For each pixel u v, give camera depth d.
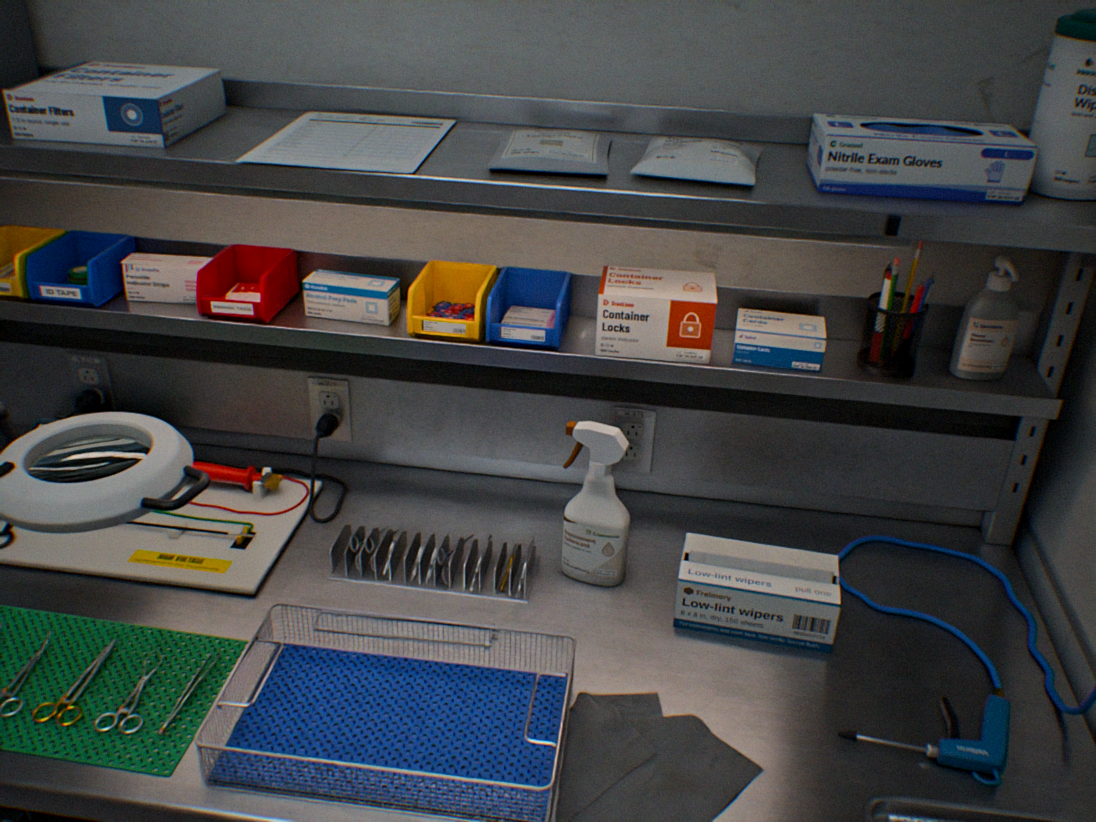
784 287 1.566
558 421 1.630
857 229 1.176
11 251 1.657
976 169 1.183
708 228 1.237
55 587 1.456
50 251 1.572
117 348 1.708
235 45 1.514
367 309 1.520
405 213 1.599
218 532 1.539
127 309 1.549
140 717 1.232
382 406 1.665
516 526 1.624
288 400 1.687
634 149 1.367
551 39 1.444
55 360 1.717
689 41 1.418
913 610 1.473
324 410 1.681
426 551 1.500
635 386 1.683
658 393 1.683
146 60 1.544
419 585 1.482
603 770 1.193
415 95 1.467
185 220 1.661
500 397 1.625
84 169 1.283
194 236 1.672
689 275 1.489
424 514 1.645
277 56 1.512
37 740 1.206
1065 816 1.133
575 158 1.257
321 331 1.483
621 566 1.486
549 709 1.271
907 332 1.396
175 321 1.511
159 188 1.319
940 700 1.316
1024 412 1.382
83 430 1.180
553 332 1.444
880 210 1.163
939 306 1.489
